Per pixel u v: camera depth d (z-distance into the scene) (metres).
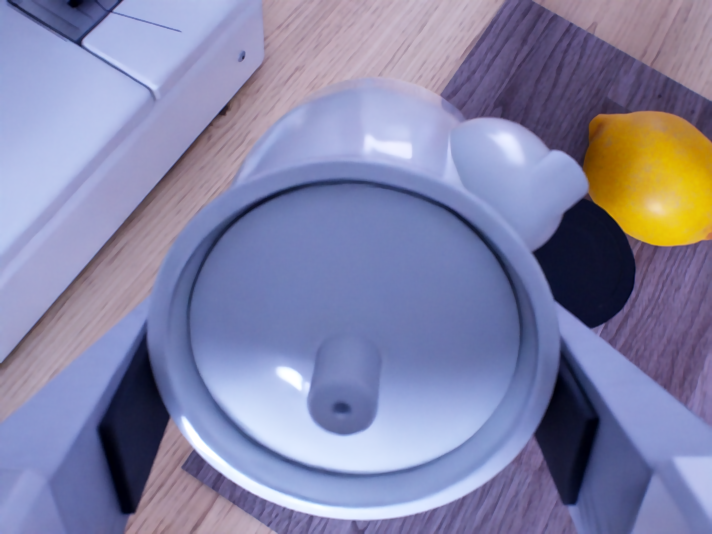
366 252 0.080
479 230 0.079
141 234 0.365
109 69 0.304
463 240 0.080
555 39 0.452
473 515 0.331
